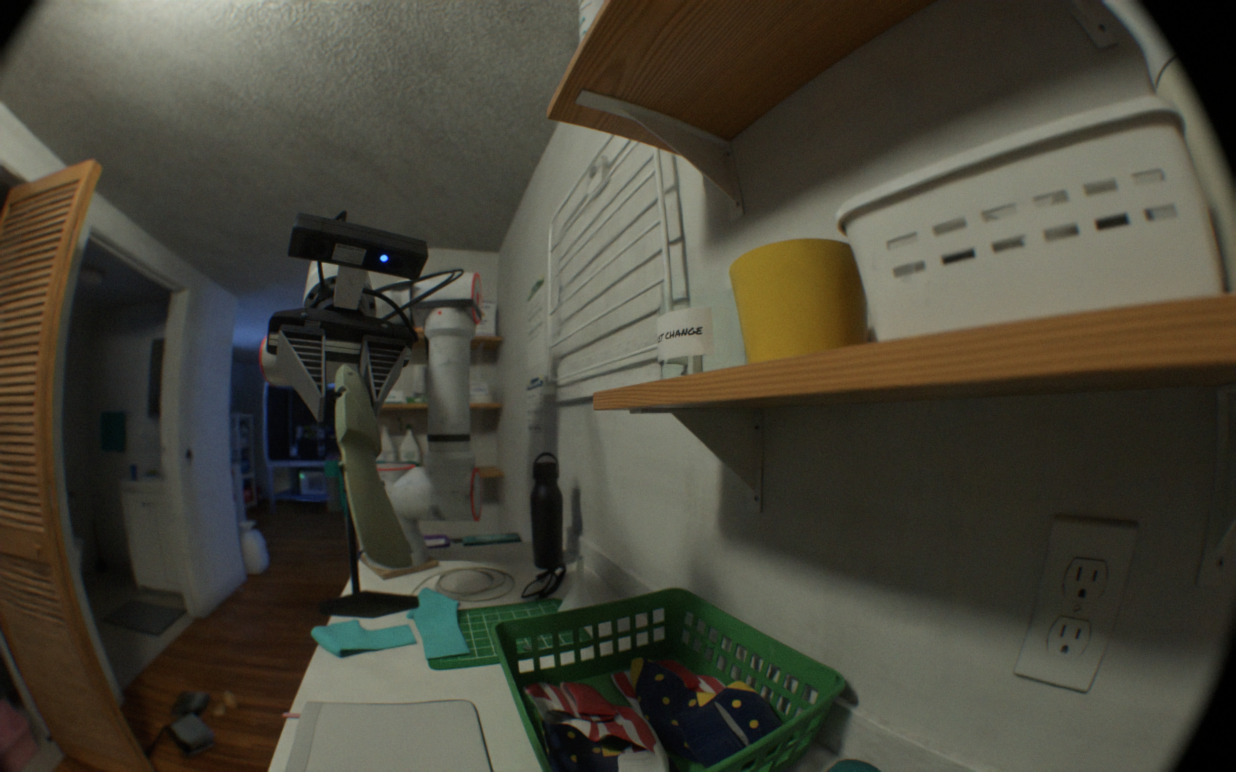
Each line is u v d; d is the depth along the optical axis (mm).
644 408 325
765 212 357
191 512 1522
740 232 396
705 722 282
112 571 1337
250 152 836
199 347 1669
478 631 521
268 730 842
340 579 2474
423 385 1862
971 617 159
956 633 167
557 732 281
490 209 1604
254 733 791
